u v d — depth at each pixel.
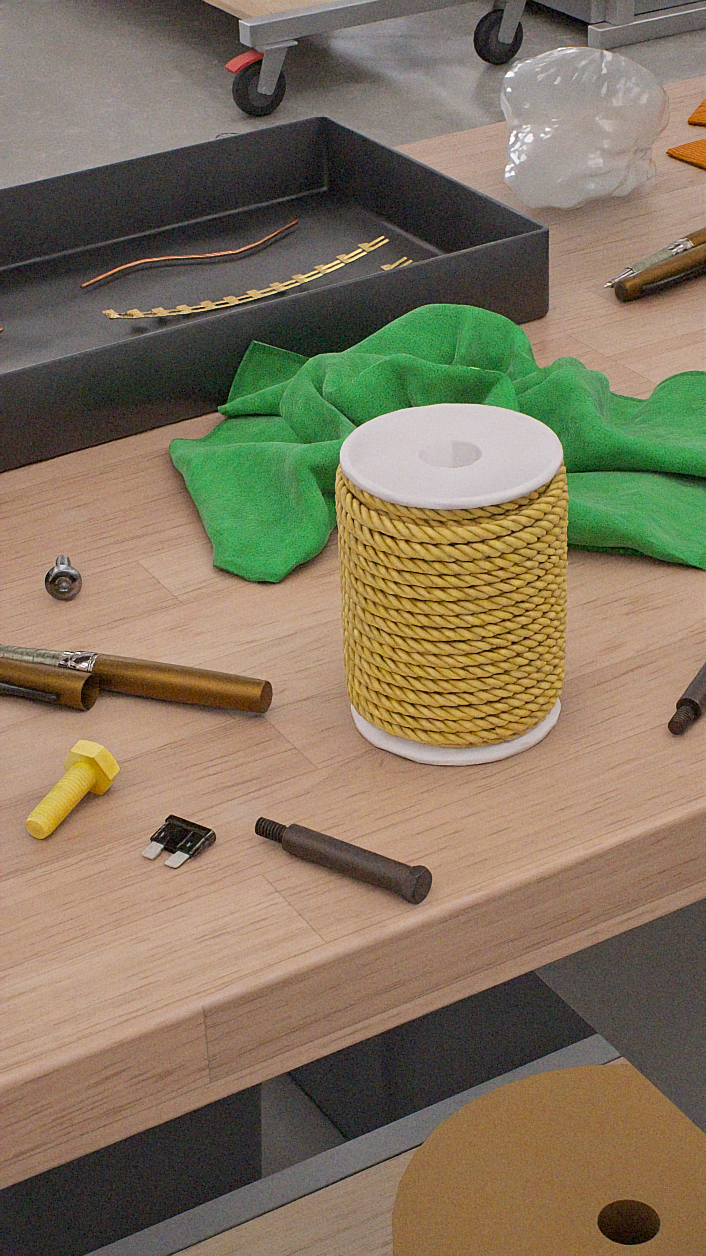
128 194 1.218
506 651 0.782
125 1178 1.679
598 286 1.160
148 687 0.839
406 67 4.364
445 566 0.762
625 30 4.418
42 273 1.193
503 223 1.139
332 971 0.721
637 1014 1.072
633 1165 1.531
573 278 1.170
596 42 4.408
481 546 0.759
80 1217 1.675
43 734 0.829
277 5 4.185
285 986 0.714
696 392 1.012
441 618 0.772
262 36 4.067
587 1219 1.491
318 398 0.950
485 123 4.074
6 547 0.950
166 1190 1.706
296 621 0.891
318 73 4.352
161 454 1.017
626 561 0.921
